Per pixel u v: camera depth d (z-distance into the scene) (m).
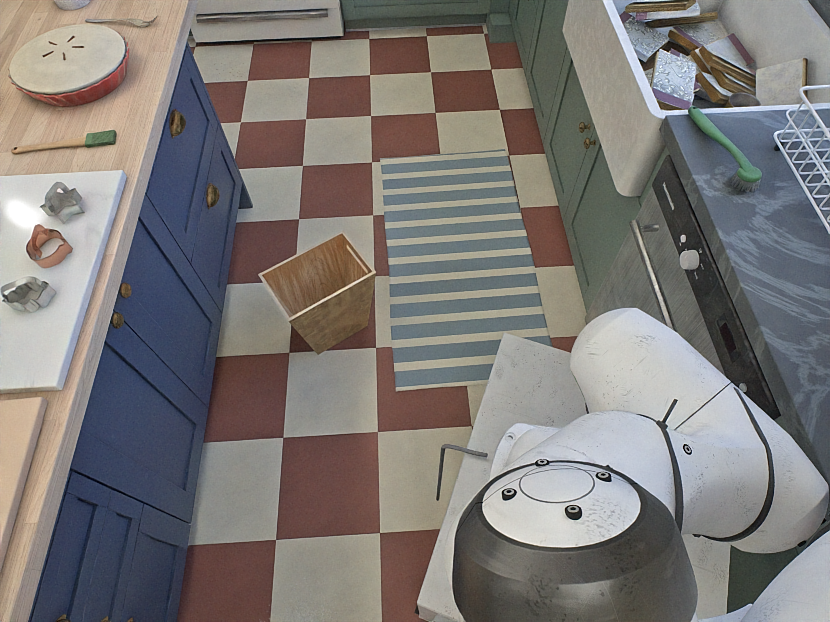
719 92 1.433
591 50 1.514
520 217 2.192
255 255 2.113
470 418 1.759
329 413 1.773
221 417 1.770
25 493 0.761
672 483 0.382
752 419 0.459
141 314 1.247
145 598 1.208
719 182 1.055
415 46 2.807
